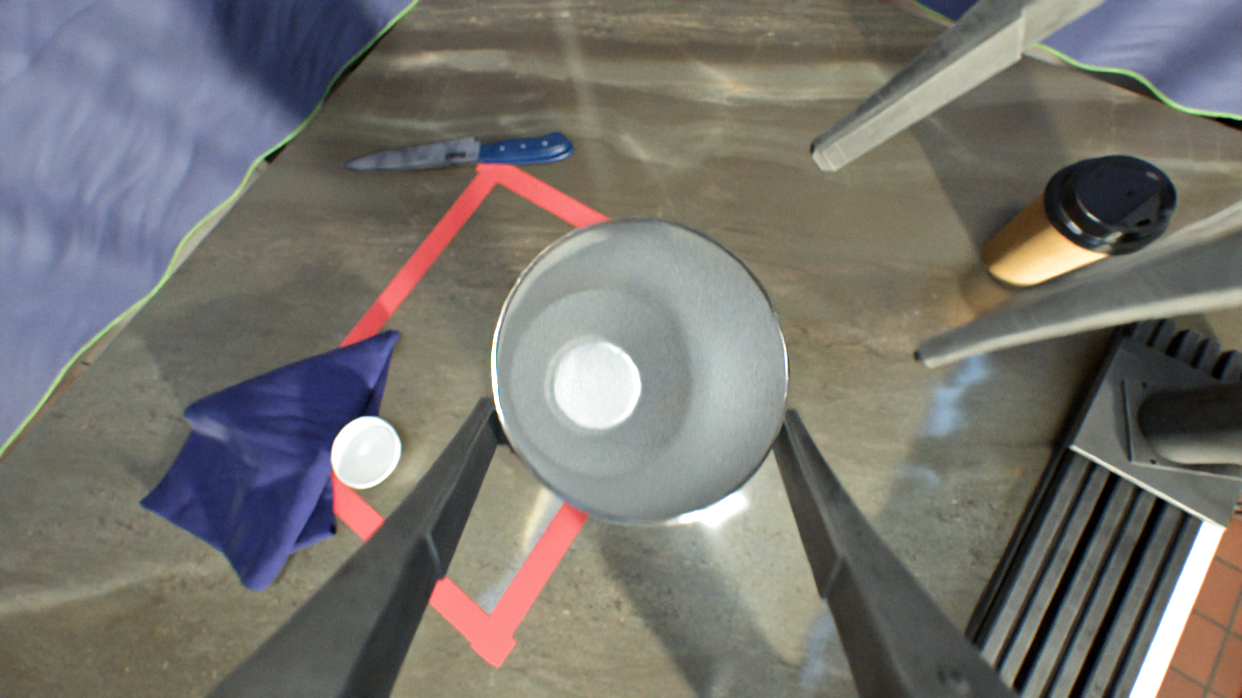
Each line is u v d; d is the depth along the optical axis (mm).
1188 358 433
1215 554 1157
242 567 484
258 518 505
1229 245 72
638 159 593
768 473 477
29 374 578
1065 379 468
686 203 569
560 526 487
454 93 656
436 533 86
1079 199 385
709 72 616
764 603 447
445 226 600
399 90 669
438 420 532
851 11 615
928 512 451
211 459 547
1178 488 402
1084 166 392
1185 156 513
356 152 648
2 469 581
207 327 601
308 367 546
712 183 572
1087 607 394
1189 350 435
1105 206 382
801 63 603
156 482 552
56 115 475
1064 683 380
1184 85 512
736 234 550
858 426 479
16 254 498
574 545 480
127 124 521
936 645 66
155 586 519
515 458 105
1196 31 483
